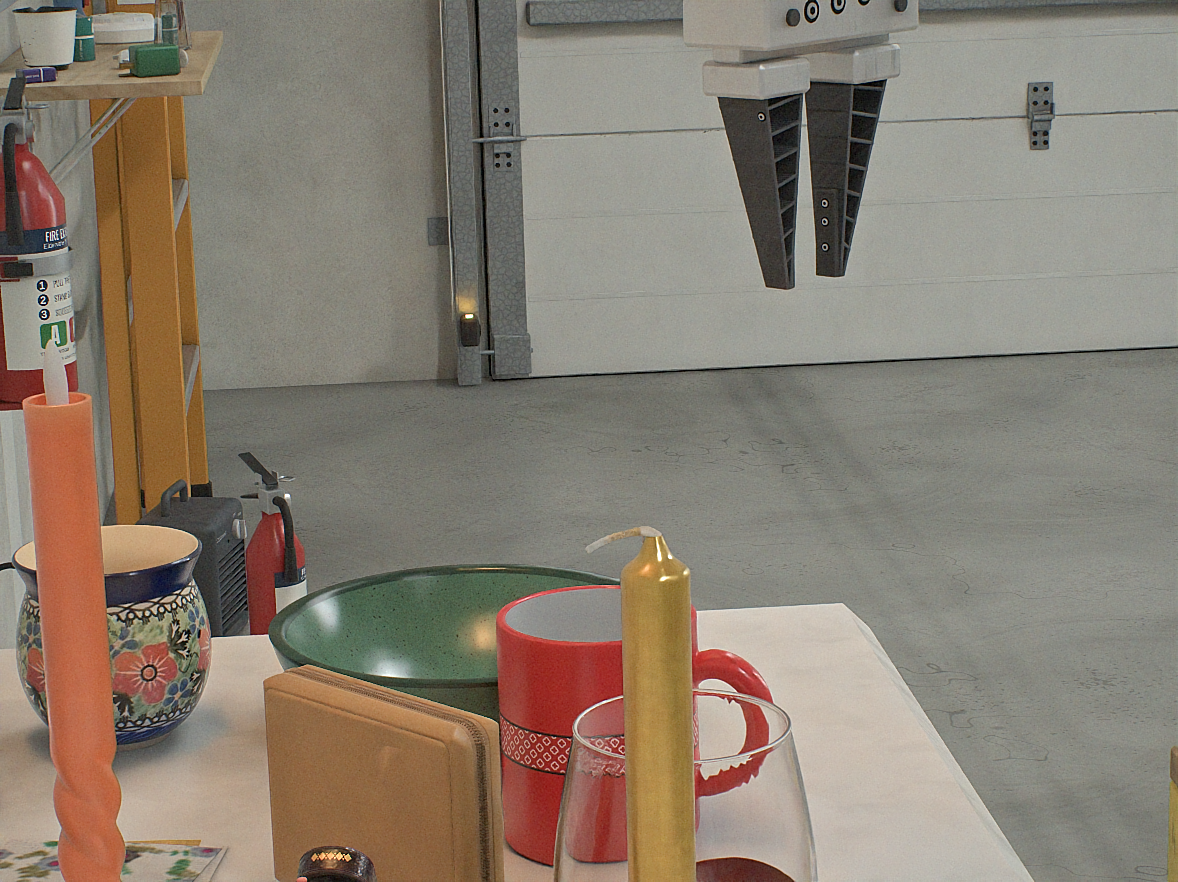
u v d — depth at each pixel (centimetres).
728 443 535.1
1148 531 465.0
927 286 600.9
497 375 596.5
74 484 86.1
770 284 96.8
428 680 114.6
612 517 483.8
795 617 138.6
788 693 127.2
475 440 543.6
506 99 582.7
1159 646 404.2
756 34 91.6
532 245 590.8
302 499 502.3
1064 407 556.9
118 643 118.9
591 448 534.3
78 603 87.0
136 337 434.6
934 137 593.4
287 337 595.7
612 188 589.5
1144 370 588.7
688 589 85.1
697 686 108.2
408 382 598.3
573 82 583.4
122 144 429.2
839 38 94.4
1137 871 322.3
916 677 393.5
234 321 593.8
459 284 586.1
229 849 110.4
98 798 88.7
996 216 598.7
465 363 590.3
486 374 601.7
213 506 416.9
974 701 382.7
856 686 127.8
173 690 120.6
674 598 84.6
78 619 87.1
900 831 110.2
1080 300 604.9
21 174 325.9
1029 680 390.8
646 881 86.8
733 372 598.8
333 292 594.3
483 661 128.3
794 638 135.2
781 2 91.6
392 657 127.6
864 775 116.5
